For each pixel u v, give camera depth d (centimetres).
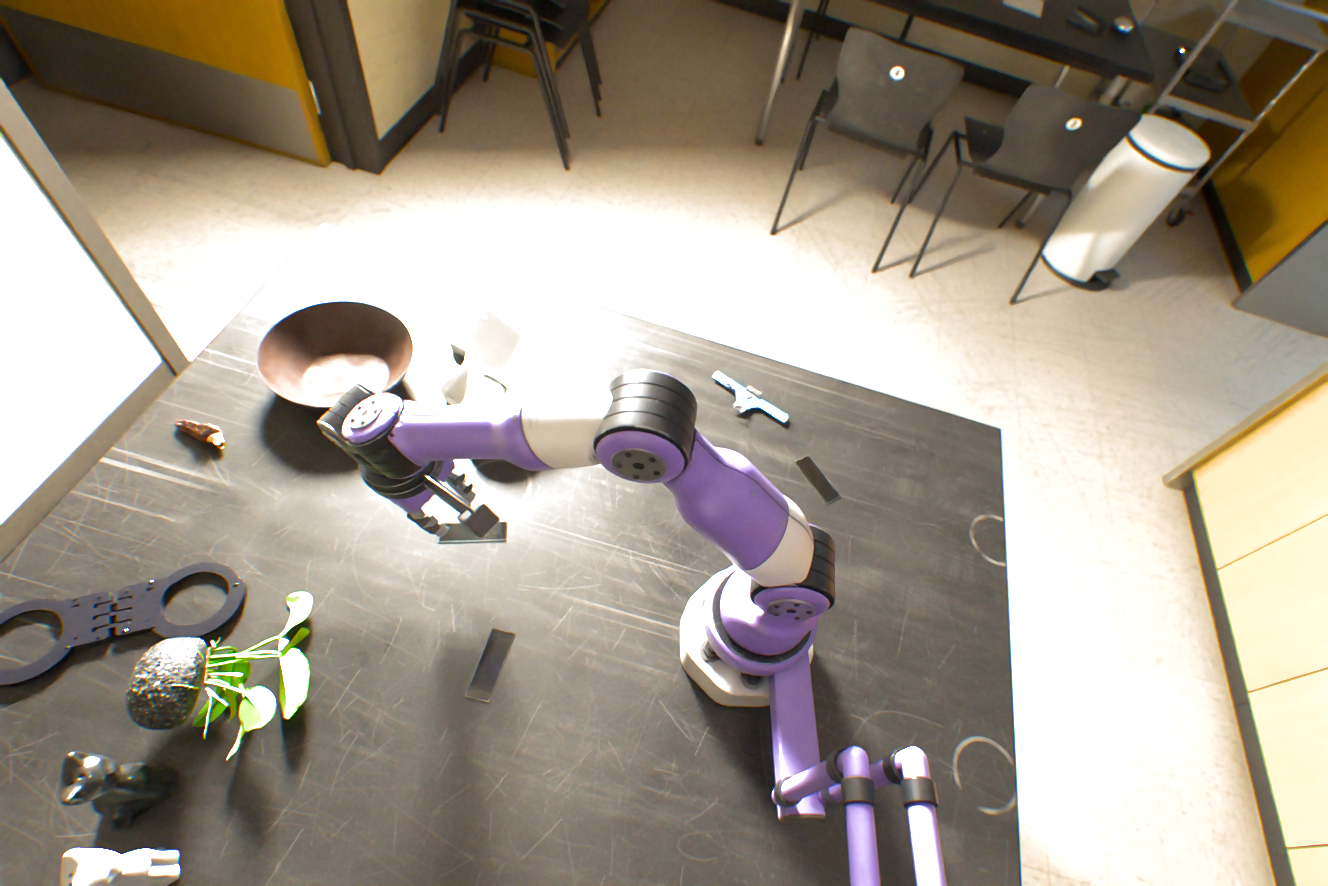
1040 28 245.6
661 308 233.4
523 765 66.9
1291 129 303.3
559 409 44.5
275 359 83.8
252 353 87.1
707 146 294.1
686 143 292.3
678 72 324.4
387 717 66.9
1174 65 313.5
